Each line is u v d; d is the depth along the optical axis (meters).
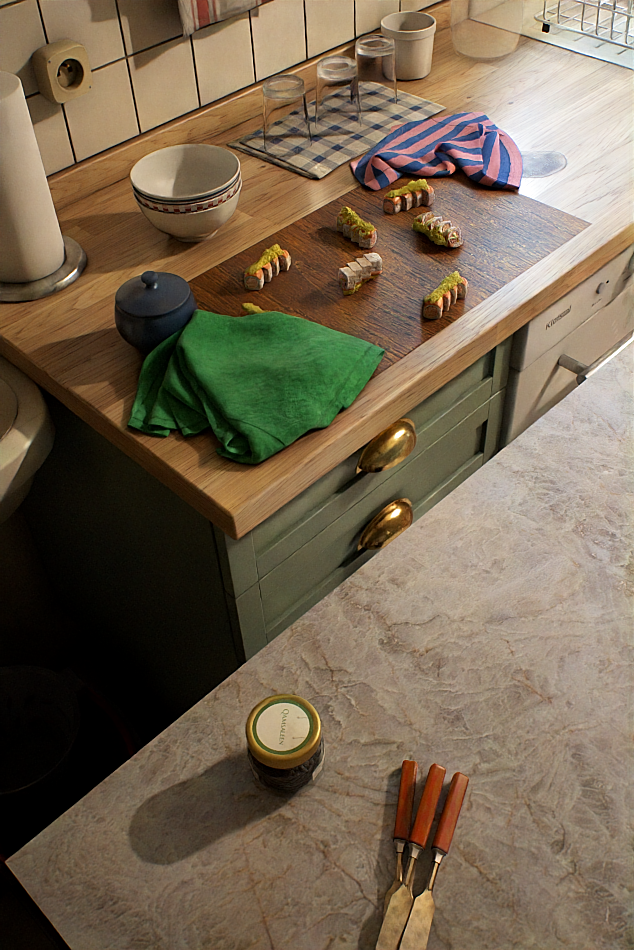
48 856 0.708
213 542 1.006
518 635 0.829
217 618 1.132
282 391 0.979
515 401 1.310
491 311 1.104
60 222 1.282
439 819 0.717
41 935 1.496
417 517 1.295
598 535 0.904
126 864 0.702
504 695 0.789
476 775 0.740
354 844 0.706
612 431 1.003
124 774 0.753
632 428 1.005
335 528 1.142
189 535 1.046
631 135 1.392
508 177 1.311
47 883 0.694
